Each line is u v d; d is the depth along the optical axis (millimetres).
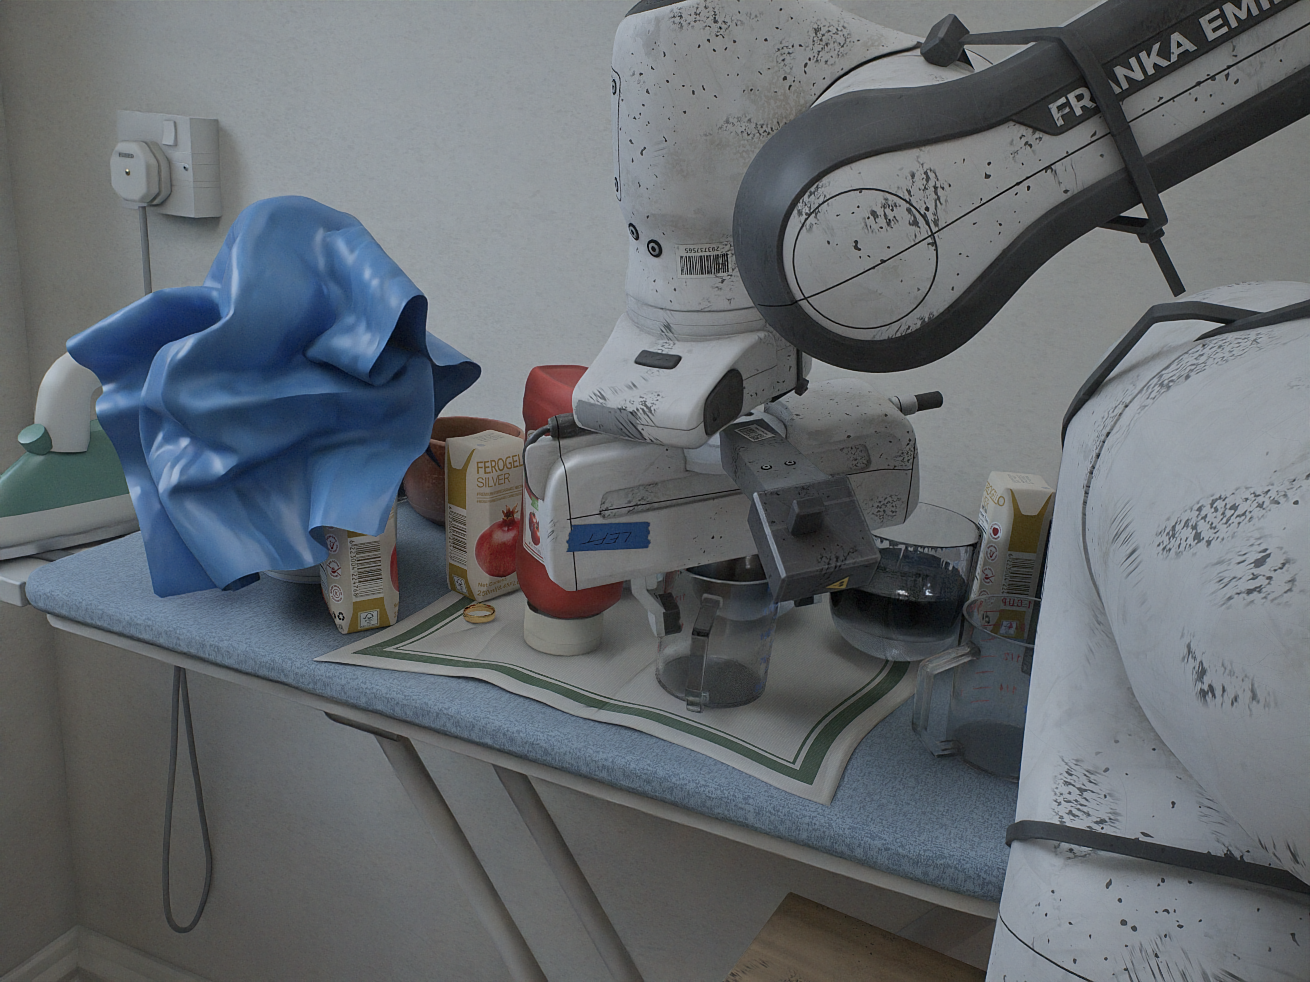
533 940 1142
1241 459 222
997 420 834
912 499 602
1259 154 729
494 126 933
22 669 1283
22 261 1182
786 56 463
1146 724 333
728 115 463
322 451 682
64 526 842
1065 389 810
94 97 1090
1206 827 316
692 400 482
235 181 1050
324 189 1014
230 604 720
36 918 1371
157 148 1027
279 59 998
